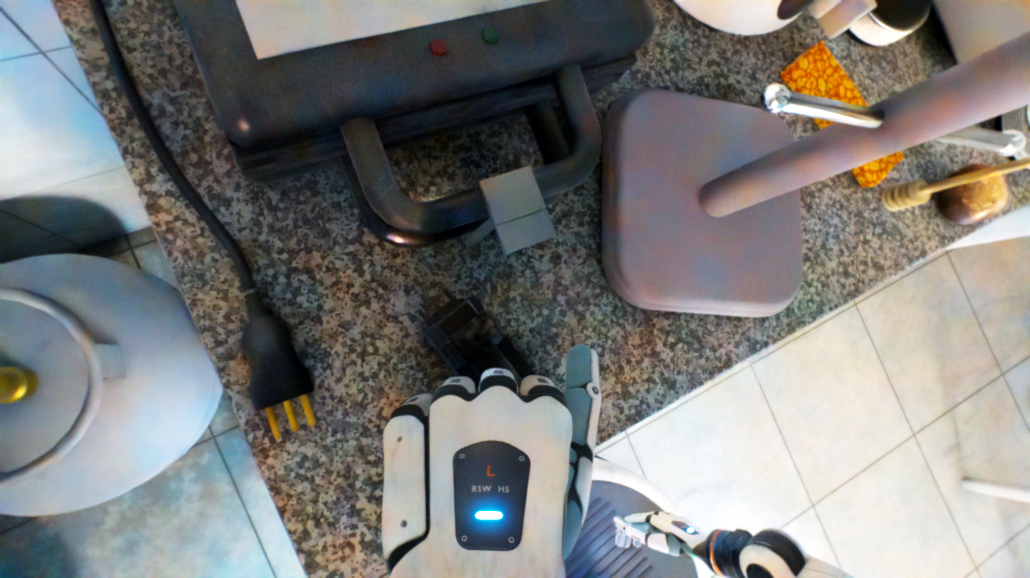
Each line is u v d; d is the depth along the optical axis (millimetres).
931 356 1603
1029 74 208
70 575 979
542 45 283
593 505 988
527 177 283
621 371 376
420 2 265
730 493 1366
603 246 376
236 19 241
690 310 382
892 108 254
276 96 242
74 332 618
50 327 682
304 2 249
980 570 1552
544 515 198
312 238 330
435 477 208
